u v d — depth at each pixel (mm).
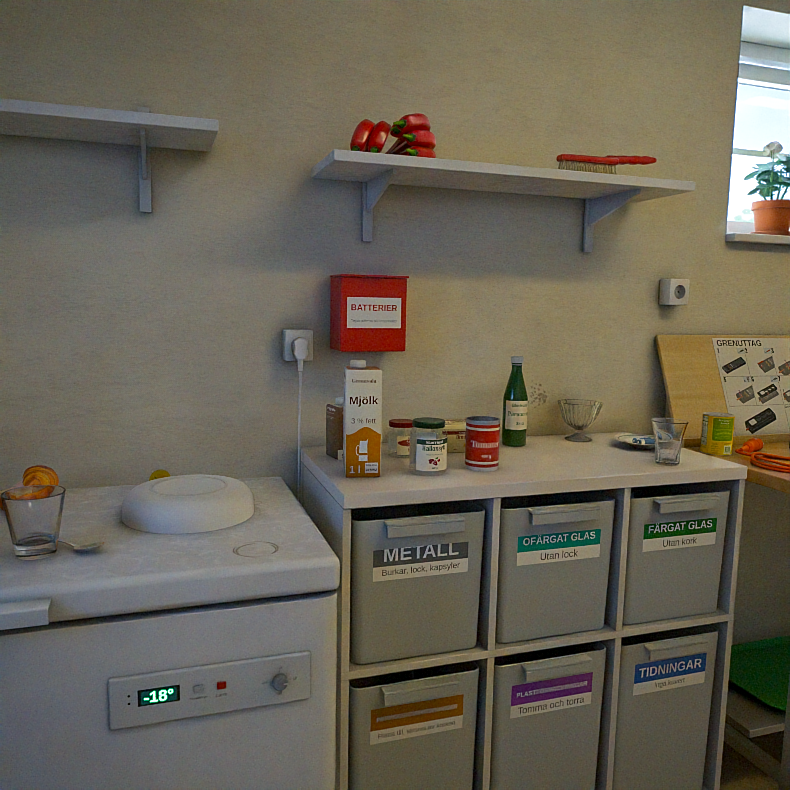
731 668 2083
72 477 1576
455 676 1442
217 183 1596
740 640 2275
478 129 1777
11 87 1446
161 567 1066
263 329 1669
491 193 1810
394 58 1688
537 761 1545
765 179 2174
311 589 1113
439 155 1753
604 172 1743
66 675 1013
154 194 1557
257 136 1611
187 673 1063
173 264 1588
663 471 1541
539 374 1920
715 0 1950
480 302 1838
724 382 2035
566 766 1573
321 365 1724
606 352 1979
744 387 2052
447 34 1722
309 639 1125
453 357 1833
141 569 1057
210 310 1625
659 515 1564
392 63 1688
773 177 2171
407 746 1435
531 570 1478
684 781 1693
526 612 1490
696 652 1616
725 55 1982
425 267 1778
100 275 1543
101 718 1037
